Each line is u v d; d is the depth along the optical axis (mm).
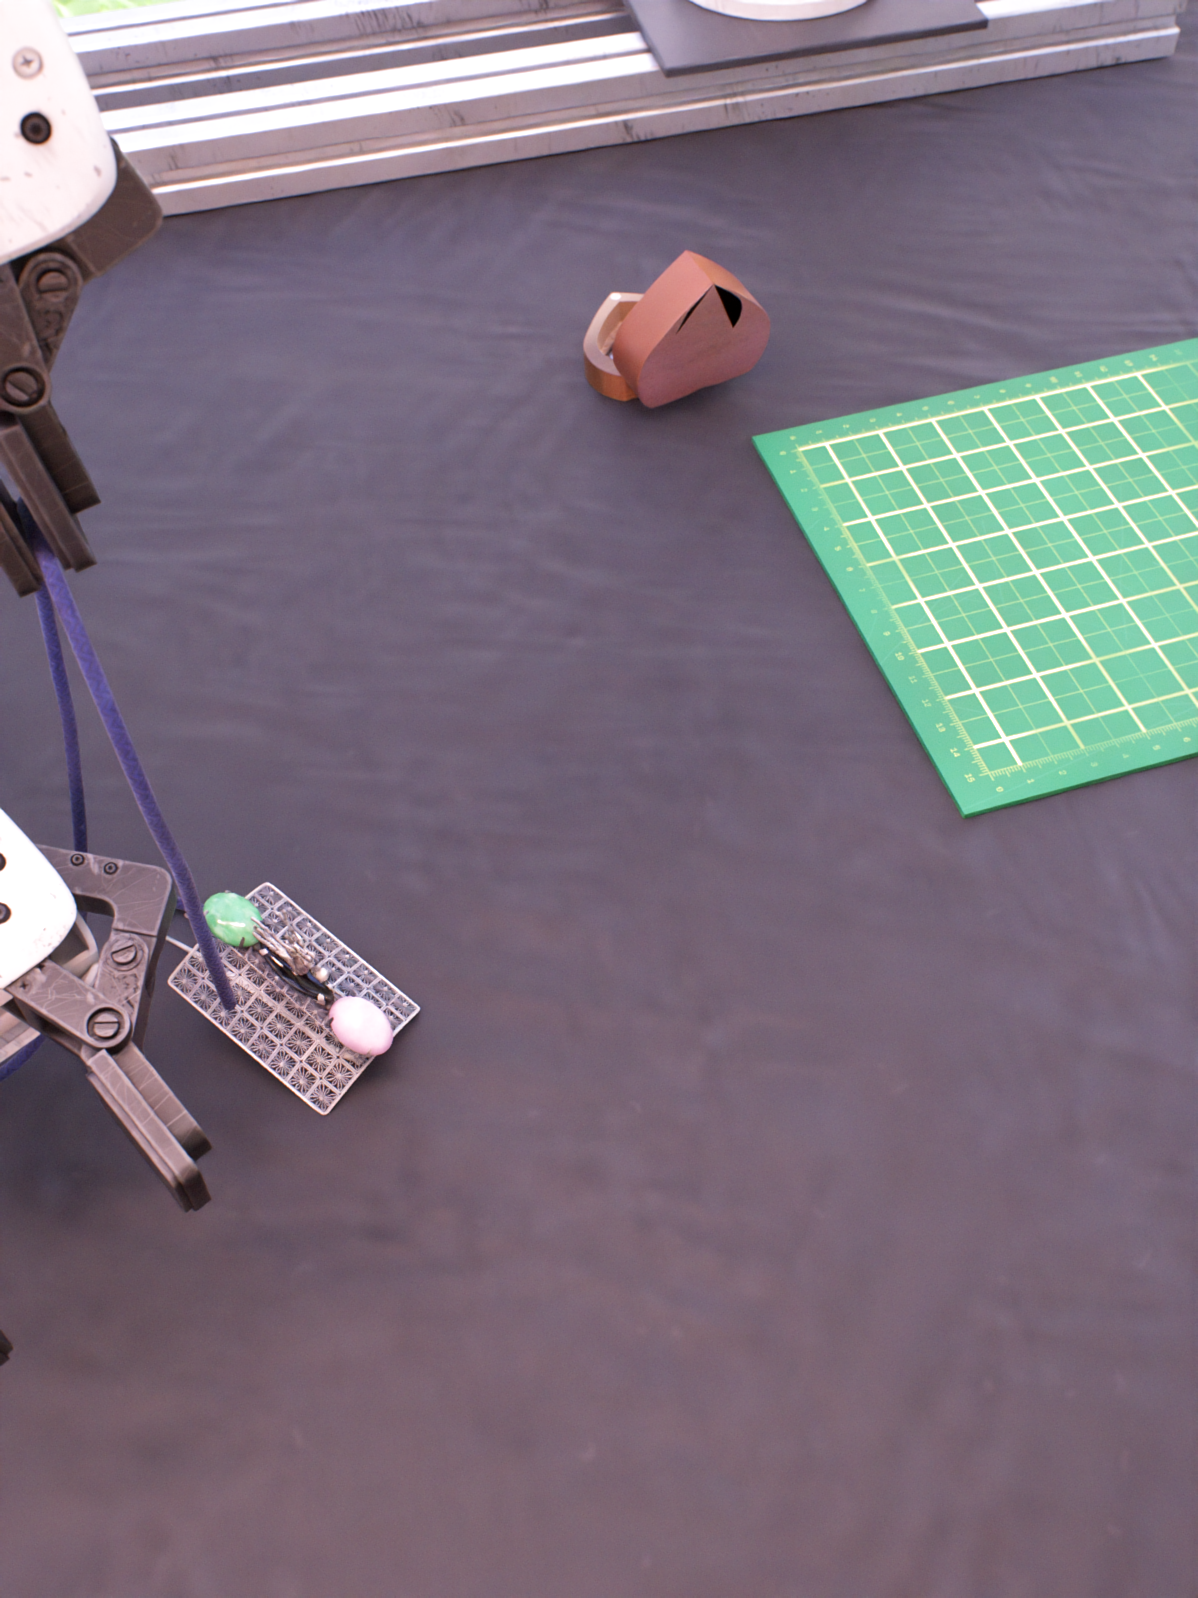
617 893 535
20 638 618
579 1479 419
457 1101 489
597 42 817
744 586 624
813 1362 436
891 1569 403
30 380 314
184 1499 419
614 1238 460
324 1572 407
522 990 513
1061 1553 404
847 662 598
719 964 516
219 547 647
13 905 386
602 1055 497
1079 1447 420
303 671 603
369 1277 455
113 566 642
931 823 550
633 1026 503
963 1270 451
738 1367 436
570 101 803
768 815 554
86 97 280
